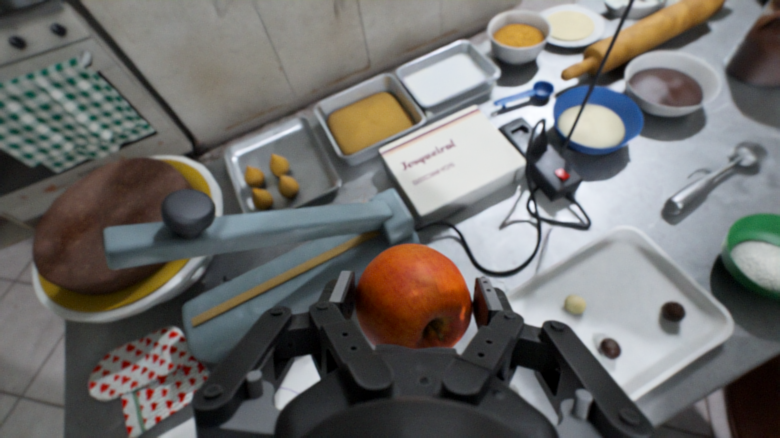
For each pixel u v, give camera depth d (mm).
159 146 1697
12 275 1705
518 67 765
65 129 1415
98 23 1417
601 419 115
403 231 498
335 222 441
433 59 762
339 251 517
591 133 630
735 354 473
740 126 636
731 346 478
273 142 738
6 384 1462
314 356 165
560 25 787
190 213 331
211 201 349
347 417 82
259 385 125
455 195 582
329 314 162
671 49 741
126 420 511
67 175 1612
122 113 1458
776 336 479
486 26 2179
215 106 1738
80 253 511
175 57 1504
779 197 567
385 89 761
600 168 626
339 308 175
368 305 195
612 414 114
